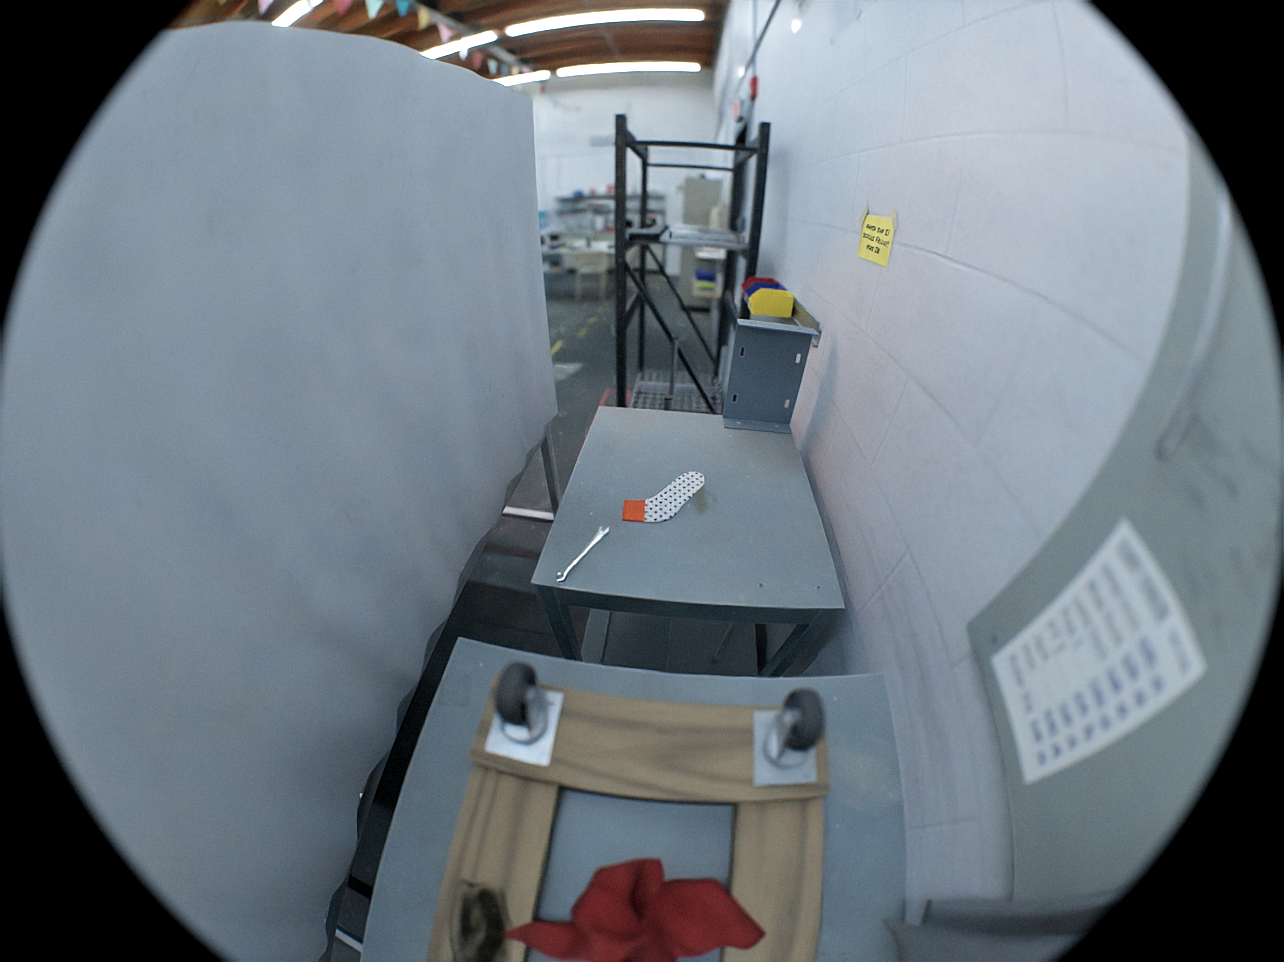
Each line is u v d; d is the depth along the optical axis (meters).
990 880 0.104
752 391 0.991
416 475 0.606
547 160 6.135
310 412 0.349
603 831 0.328
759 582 0.637
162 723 0.104
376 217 0.378
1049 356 0.230
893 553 0.533
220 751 0.165
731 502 0.797
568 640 0.785
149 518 0.145
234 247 0.192
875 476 0.623
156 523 0.153
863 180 0.589
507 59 3.588
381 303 0.445
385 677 0.489
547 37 3.126
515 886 0.241
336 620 0.392
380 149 0.328
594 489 0.824
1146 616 0.090
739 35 1.751
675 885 0.258
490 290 0.738
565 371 3.281
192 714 0.147
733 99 2.370
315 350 0.342
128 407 0.118
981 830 0.165
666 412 1.083
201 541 0.208
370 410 0.469
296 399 0.326
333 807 0.302
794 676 0.860
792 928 0.188
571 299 5.374
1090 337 0.171
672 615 0.652
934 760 0.297
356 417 0.438
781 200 1.260
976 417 0.358
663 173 6.185
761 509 0.781
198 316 0.179
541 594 0.660
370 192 0.349
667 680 0.501
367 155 0.314
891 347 0.572
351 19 1.297
